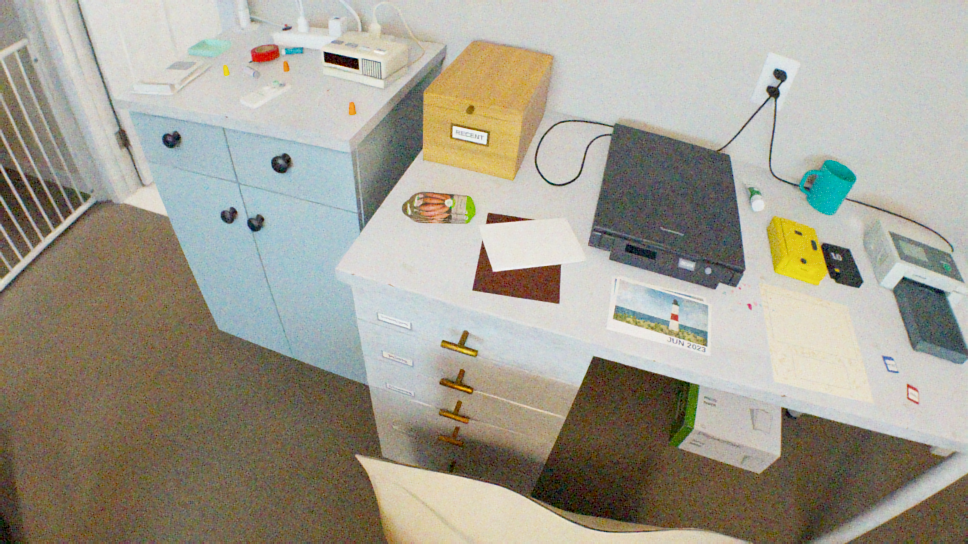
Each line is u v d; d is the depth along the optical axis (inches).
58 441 47.76
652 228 30.94
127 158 75.18
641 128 42.49
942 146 32.78
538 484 50.51
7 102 68.98
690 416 51.51
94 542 41.05
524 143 36.41
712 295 29.65
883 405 24.40
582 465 52.19
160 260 68.50
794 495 49.70
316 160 33.85
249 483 48.01
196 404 53.53
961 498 47.98
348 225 37.40
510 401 34.63
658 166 36.00
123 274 66.09
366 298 31.41
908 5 27.36
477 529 24.81
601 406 57.35
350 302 44.21
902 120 33.03
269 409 54.15
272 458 50.21
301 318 48.92
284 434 52.27
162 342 58.83
